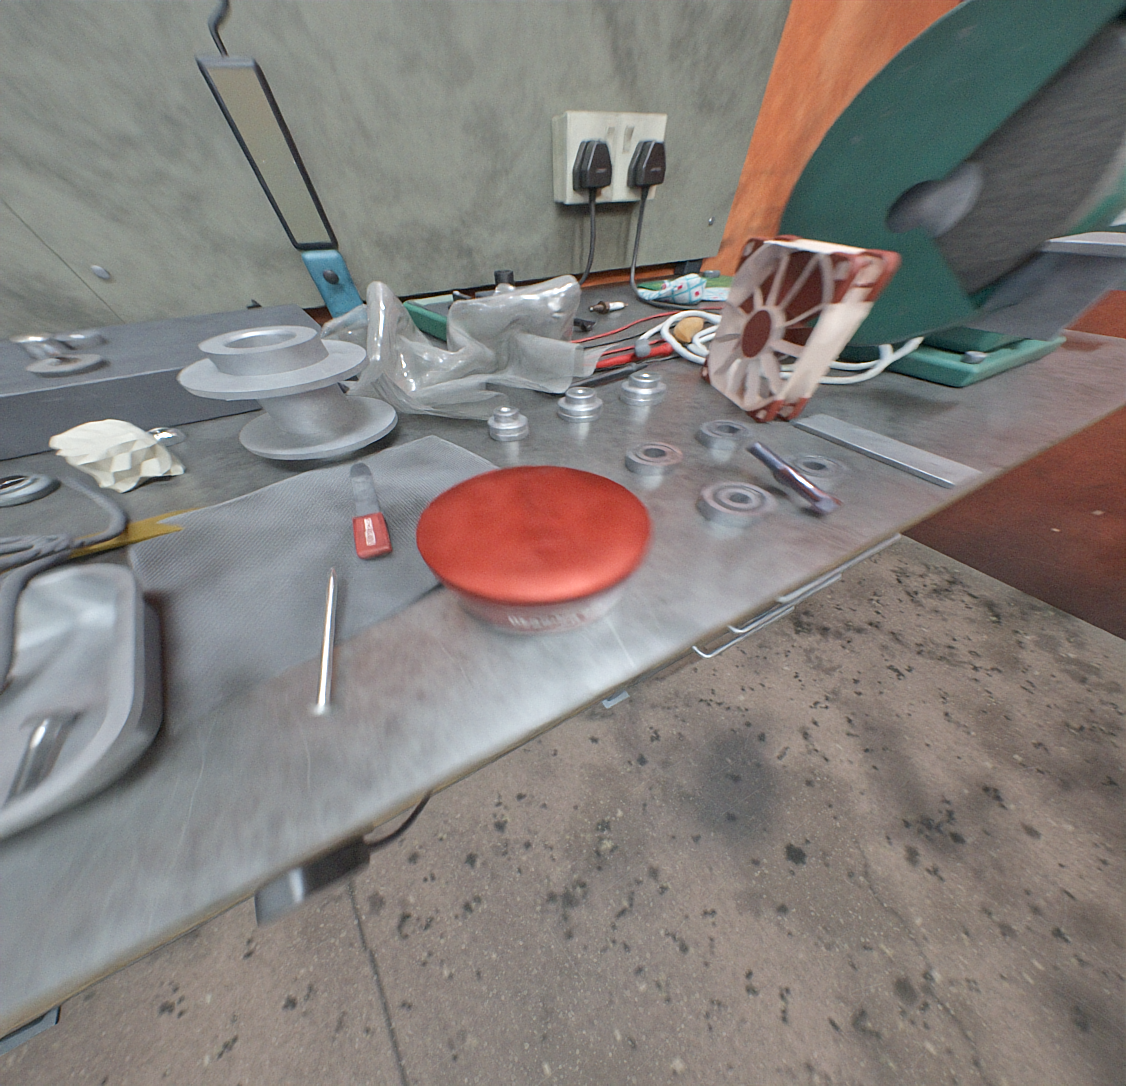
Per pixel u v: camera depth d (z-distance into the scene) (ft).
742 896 2.226
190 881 0.344
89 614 0.539
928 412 0.965
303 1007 1.961
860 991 1.960
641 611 0.545
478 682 0.474
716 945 2.087
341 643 0.518
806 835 2.423
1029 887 2.227
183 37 0.987
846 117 0.760
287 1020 1.932
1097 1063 1.788
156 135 1.079
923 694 3.053
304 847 0.360
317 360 0.722
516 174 1.525
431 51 1.190
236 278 1.381
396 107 1.245
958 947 2.063
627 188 1.655
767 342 0.866
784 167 2.159
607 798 2.590
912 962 2.027
